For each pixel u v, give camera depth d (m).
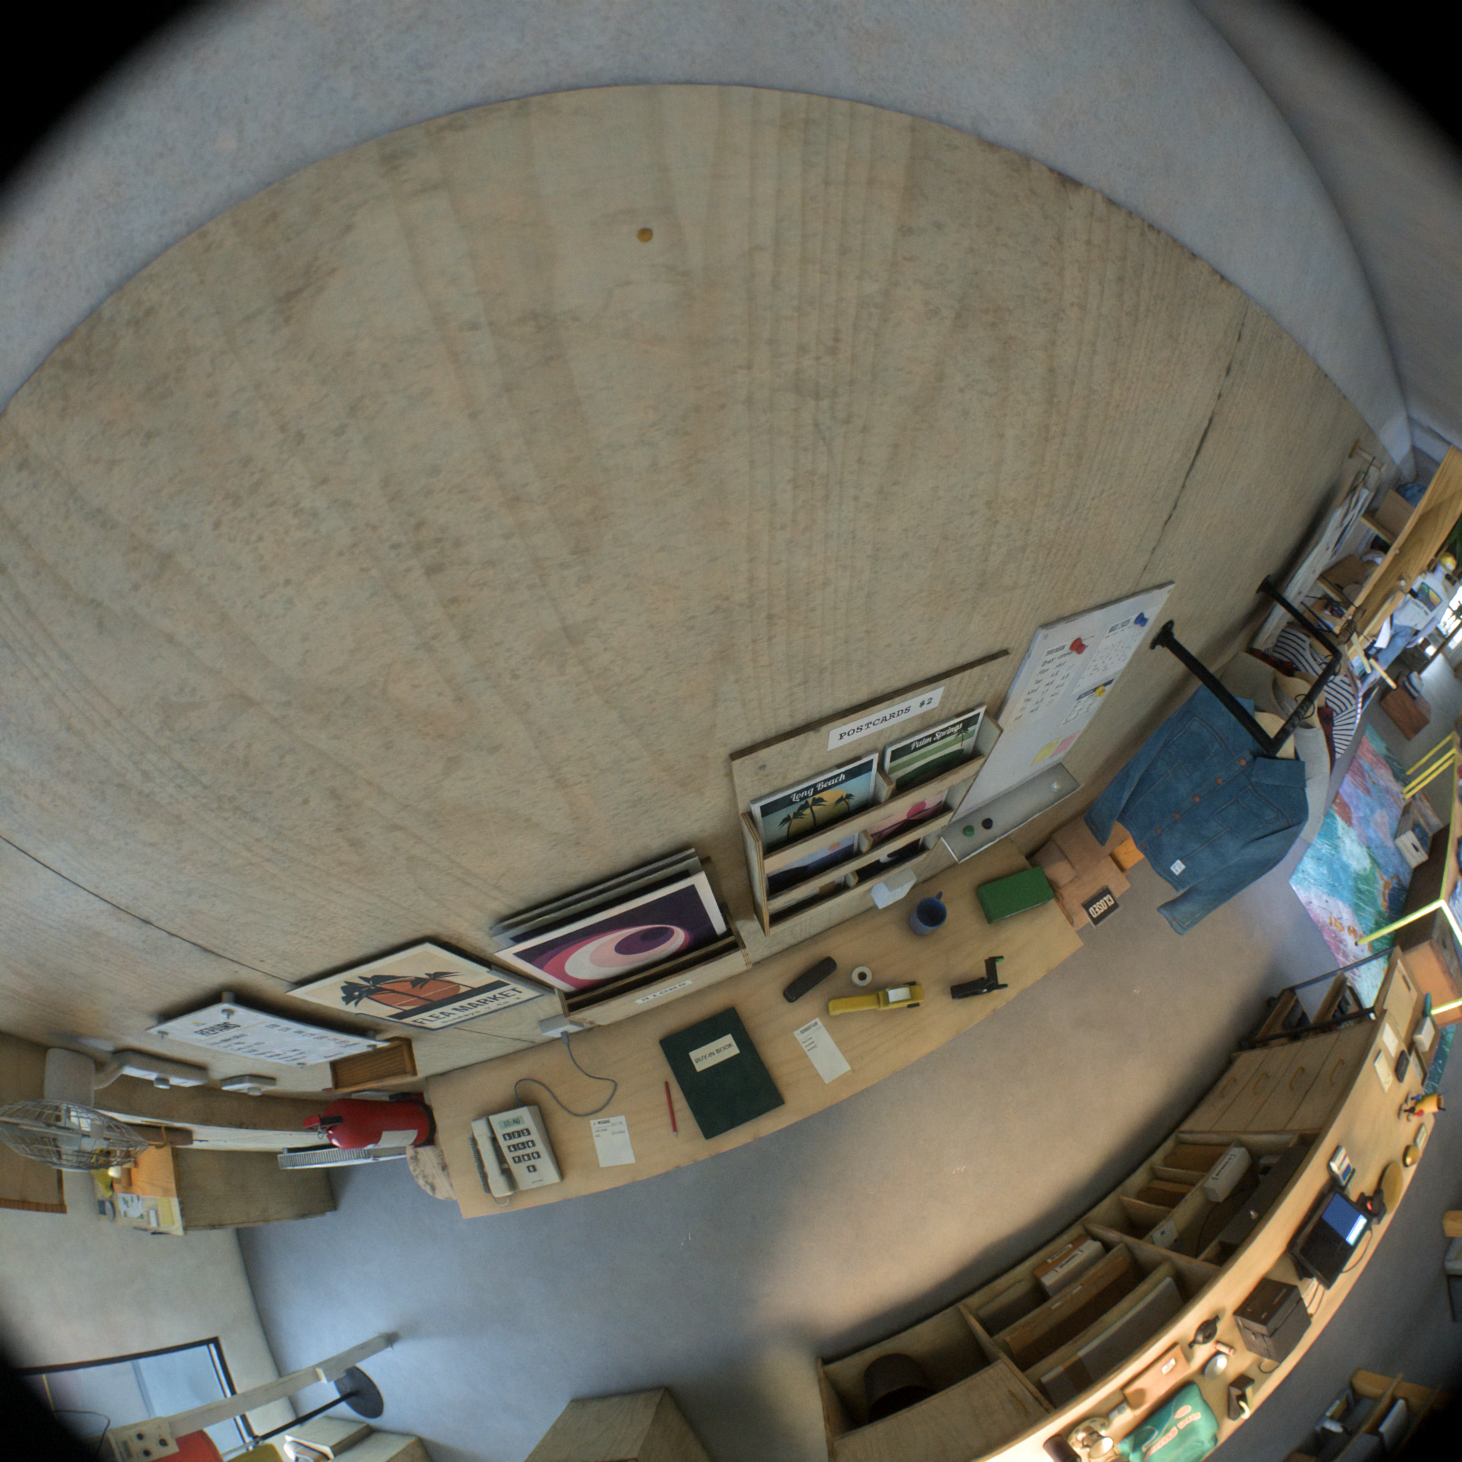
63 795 0.121
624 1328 1.066
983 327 0.192
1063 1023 1.682
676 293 0.145
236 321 0.068
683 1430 0.727
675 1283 1.201
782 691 0.387
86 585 0.085
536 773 0.340
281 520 0.138
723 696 0.363
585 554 0.231
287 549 0.149
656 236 0.121
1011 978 1.057
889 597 0.351
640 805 0.427
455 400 0.144
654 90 0.066
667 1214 1.382
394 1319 0.925
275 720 0.202
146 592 0.112
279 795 0.237
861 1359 0.906
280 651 0.179
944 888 1.216
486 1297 1.090
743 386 0.191
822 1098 0.943
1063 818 1.705
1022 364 0.218
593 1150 0.885
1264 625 0.880
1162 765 1.018
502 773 0.324
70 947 0.172
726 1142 0.896
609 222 0.110
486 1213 0.768
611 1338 1.033
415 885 0.374
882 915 1.190
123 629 0.111
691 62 0.059
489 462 0.173
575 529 0.218
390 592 0.194
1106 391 0.248
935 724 0.527
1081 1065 1.560
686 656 0.317
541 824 0.388
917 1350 0.900
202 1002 0.342
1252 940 1.688
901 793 0.591
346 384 0.115
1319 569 0.767
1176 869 1.020
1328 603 1.105
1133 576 0.483
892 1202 1.359
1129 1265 0.770
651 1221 1.363
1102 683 0.698
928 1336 0.933
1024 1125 1.462
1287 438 0.364
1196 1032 1.511
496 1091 0.959
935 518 0.304
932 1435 0.431
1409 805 1.768
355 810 0.281
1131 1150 1.285
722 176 0.105
